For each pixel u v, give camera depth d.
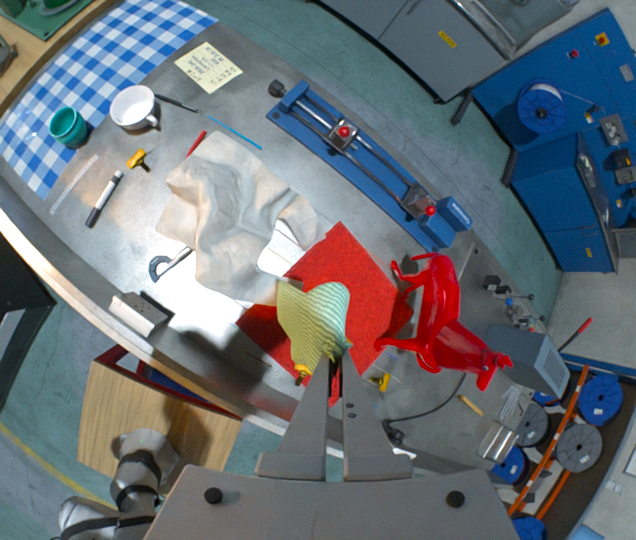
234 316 0.536
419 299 0.681
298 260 0.574
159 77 0.464
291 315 0.302
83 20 0.364
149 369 1.191
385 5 1.204
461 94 1.883
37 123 0.359
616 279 1.737
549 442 1.577
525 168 1.834
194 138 0.501
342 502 0.063
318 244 0.587
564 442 1.315
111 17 0.390
